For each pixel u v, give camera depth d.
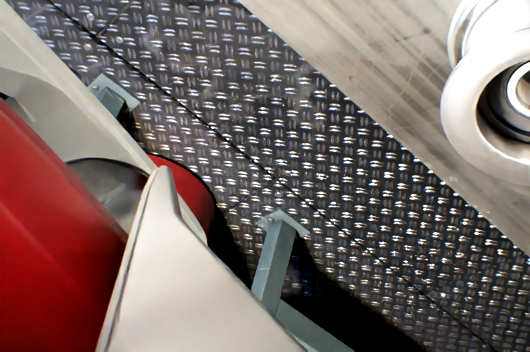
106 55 1.578
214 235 1.941
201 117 1.647
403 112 0.322
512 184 0.338
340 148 1.622
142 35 1.519
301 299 2.061
